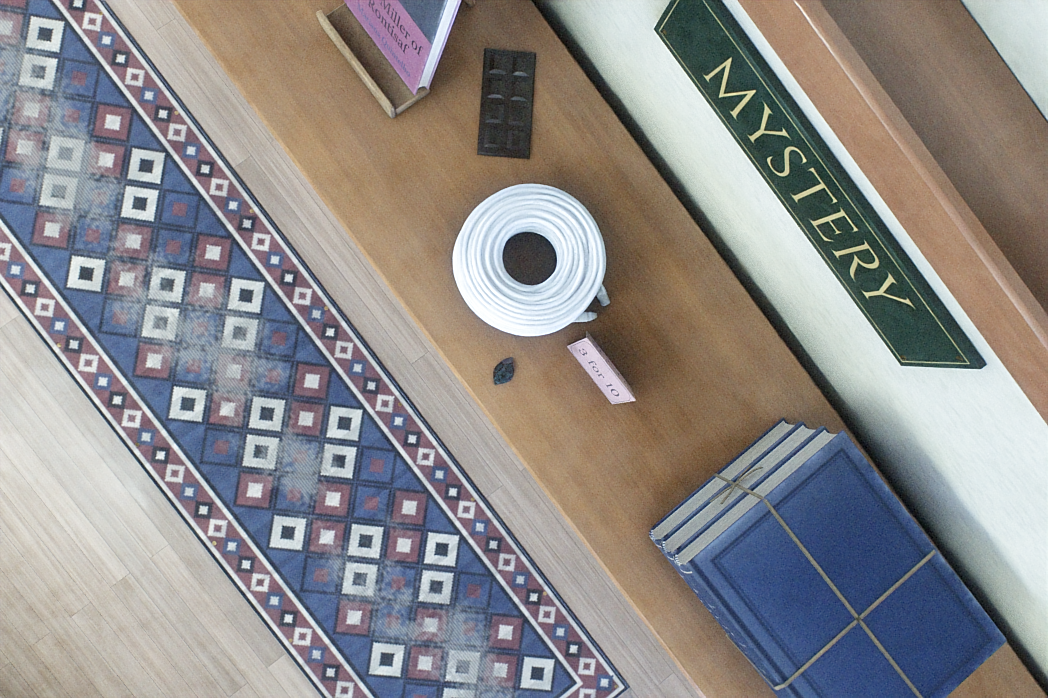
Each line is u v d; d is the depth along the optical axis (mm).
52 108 1522
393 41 608
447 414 1593
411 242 653
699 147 617
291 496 1548
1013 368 324
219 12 642
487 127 660
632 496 667
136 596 1513
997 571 660
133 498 1519
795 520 568
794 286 635
